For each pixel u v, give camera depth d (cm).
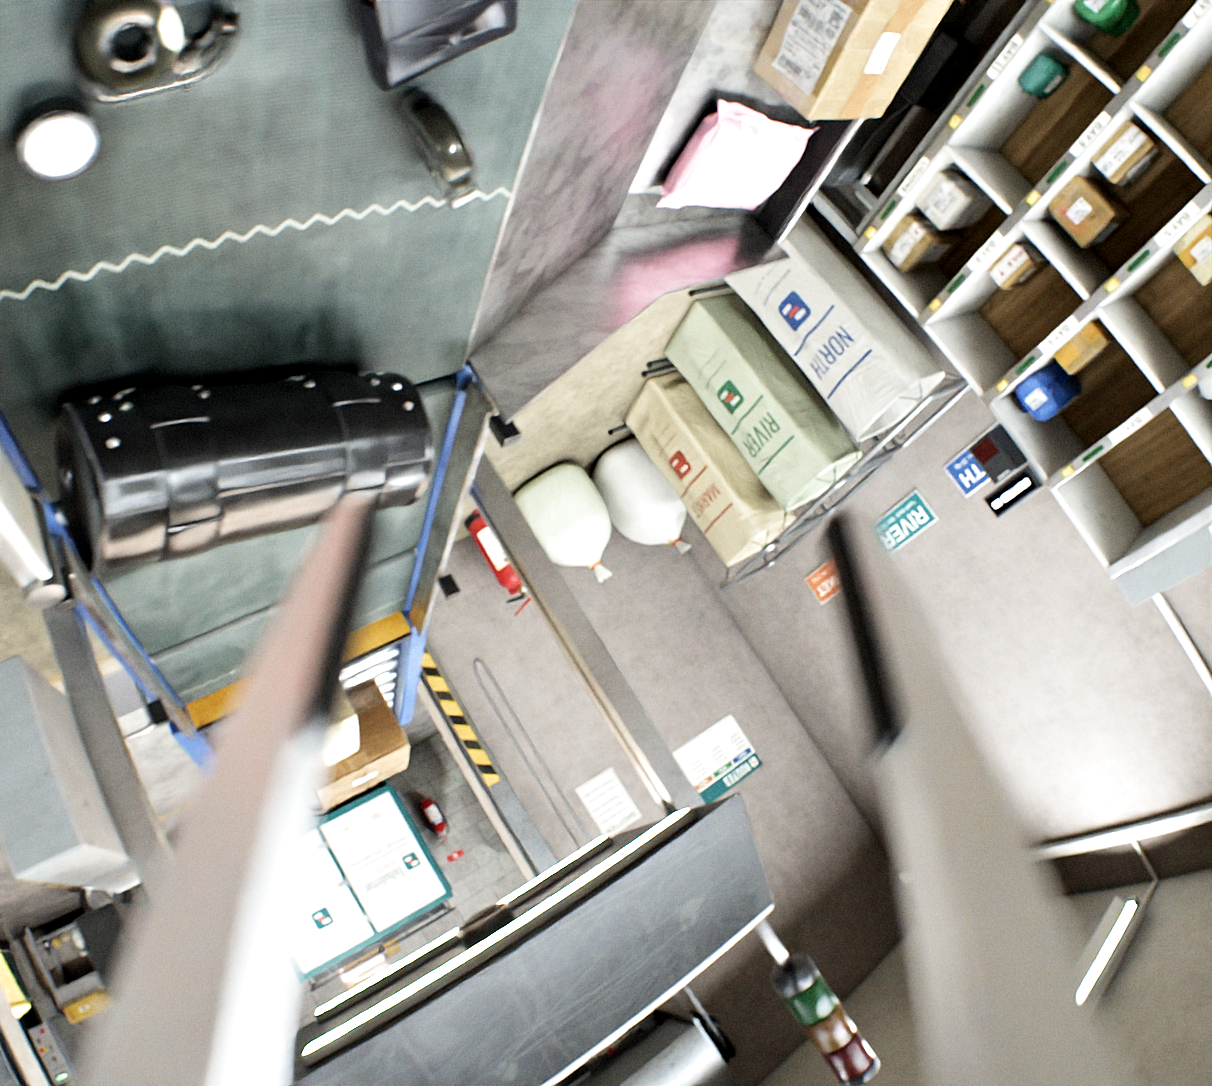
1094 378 190.4
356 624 8.1
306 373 64.7
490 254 66.0
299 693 6.9
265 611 104.7
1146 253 138.5
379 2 33.2
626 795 314.1
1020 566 235.7
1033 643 240.9
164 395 48.5
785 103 95.0
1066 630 228.2
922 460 254.4
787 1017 286.9
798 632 342.6
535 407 273.1
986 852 6.1
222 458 50.0
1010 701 256.7
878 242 201.4
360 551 8.3
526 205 65.8
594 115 64.9
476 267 66.5
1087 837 241.1
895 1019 256.5
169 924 5.2
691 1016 264.7
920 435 251.3
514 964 58.2
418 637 147.2
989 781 6.6
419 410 65.1
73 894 506.0
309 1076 47.4
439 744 796.0
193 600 87.5
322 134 44.0
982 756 6.8
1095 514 183.4
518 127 53.6
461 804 772.2
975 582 253.5
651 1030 261.3
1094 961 199.5
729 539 299.3
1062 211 157.0
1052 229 168.6
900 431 257.7
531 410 273.3
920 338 236.4
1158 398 148.9
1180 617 192.2
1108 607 212.4
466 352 78.1
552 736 315.8
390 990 71.8
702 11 69.6
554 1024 59.9
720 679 360.2
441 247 61.4
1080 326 162.7
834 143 100.0
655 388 305.5
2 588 167.5
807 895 319.5
